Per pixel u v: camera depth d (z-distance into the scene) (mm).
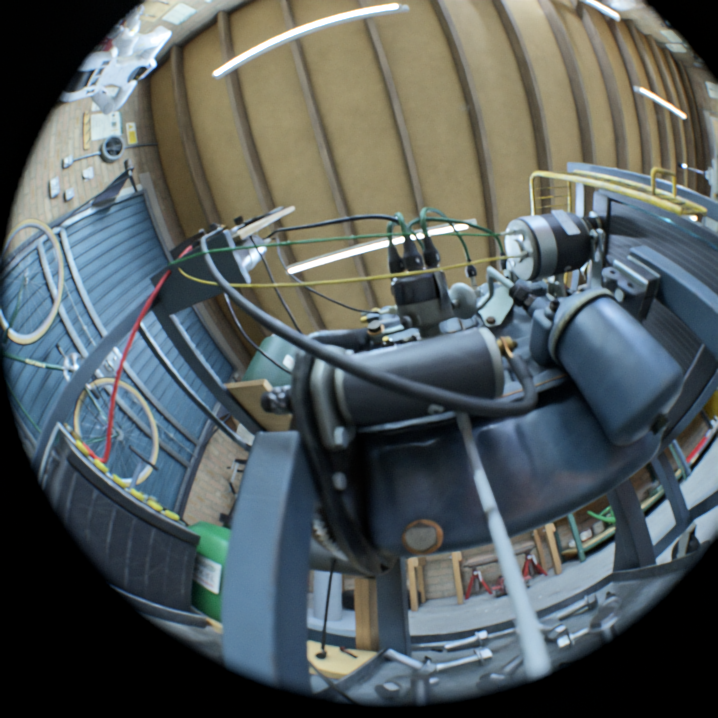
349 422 176
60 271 355
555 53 1012
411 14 946
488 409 117
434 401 120
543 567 830
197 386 1701
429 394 121
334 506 137
